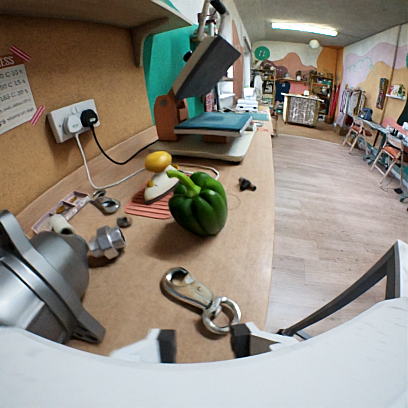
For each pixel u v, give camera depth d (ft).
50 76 0.866
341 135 12.263
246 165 1.481
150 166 1.033
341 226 4.199
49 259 0.412
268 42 14.621
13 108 0.676
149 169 1.046
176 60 2.587
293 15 7.077
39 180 1.037
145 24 1.360
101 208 1.121
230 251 0.783
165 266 0.738
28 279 0.287
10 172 0.778
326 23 6.761
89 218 1.038
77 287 0.478
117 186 1.353
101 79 1.373
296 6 5.740
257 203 1.051
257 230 0.873
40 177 1.042
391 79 5.379
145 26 1.378
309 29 8.445
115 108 1.685
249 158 1.600
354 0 3.210
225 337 0.477
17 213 0.867
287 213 4.931
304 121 13.697
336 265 3.252
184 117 1.818
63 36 0.790
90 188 1.374
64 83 1.015
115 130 1.776
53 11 0.542
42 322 0.267
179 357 0.426
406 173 5.368
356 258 3.247
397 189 5.136
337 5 4.184
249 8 6.642
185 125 1.474
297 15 6.920
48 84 0.880
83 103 1.186
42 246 0.426
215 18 2.114
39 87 0.817
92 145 1.519
